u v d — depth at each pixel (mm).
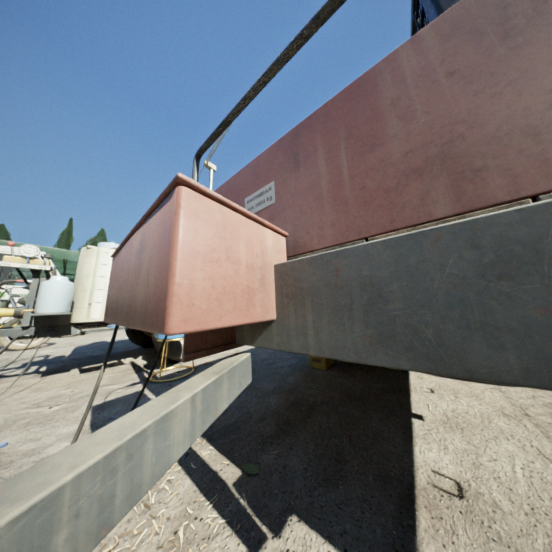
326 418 833
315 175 439
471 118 266
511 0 250
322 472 563
